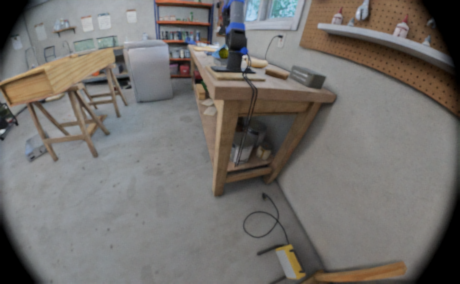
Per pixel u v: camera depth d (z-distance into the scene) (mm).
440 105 178
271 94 454
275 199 1032
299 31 705
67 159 999
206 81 506
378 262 333
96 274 455
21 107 1516
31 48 1493
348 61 479
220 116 522
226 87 391
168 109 1952
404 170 309
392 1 207
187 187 1034
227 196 1017
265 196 1025
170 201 924
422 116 241
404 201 295
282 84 500
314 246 736
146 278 527
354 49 422
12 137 961
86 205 749
